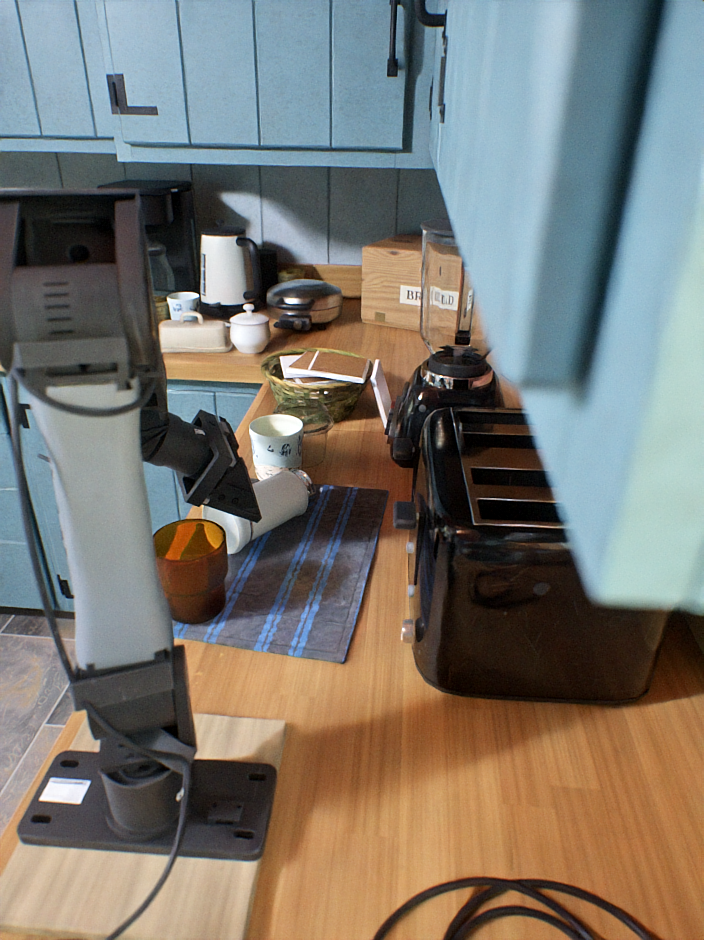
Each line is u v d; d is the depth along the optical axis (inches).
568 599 21.90
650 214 4.58
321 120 48.34
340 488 38.11
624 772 21.98
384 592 30.09
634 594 5.29
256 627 27.69
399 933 17.54
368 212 74.00
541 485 25.44
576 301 5.34
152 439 26.62
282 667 25.91
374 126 48.21
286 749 22.57
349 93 47.34
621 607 21.94
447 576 22.25
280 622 27.93
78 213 16.86
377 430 45.59
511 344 5.65
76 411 14.91
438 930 17.62
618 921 17.89
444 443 27.08
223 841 18.81
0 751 63.49
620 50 4.50
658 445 4.65
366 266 65.90
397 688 25.05
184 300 61.23
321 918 17.84
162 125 49.49
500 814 20.58
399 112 47.63
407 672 25.78
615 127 4.73
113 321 14.76
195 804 19.80
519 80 5.59
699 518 4.90
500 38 7.15
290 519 35.09
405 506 24.39
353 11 44.96
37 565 15.65
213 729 22.69
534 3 5.05
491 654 23.20
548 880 18.62
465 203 10.70
